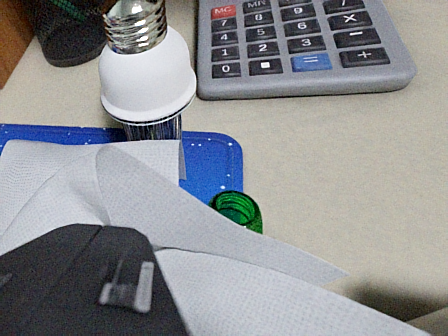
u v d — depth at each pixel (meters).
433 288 0.108
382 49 0.158
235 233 0.099
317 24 0.183
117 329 0.050
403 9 0.185
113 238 0.085
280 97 0.179
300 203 0.140
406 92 0.154
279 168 0.154
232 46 0.200
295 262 0.103
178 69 0.121
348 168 0.142
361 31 0.168
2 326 0.054
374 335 0.091
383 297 0.112
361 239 0.124
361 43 0.165
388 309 0.109
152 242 0.117
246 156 0.165
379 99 0.157
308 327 0.102
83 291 0.062
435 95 0.148
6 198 0.156
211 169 0.166
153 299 0.057
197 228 0.105
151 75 0.120
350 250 0.123
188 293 0.116
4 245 0.121
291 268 0.105
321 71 0.166
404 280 0.112
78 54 0.295
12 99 0.296
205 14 0.233
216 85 0.190
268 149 0.162
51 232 0.096
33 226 0.114
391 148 0.141
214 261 0.107
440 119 0.141
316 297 0.102
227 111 0.188
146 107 0.131
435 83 0.151
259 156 0.162
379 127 0.148
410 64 0.150
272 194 0.147
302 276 0.106
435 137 0.137
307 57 0.172
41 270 0.073
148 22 0.109
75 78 0.276
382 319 0.091
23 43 0.344
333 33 0.177
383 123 0.149
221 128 0.182
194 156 0.176
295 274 0.106
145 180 0.110
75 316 0.054
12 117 0.276
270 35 0.192
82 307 0.057
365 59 0.158
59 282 0.068
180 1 0.288
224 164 0.165
